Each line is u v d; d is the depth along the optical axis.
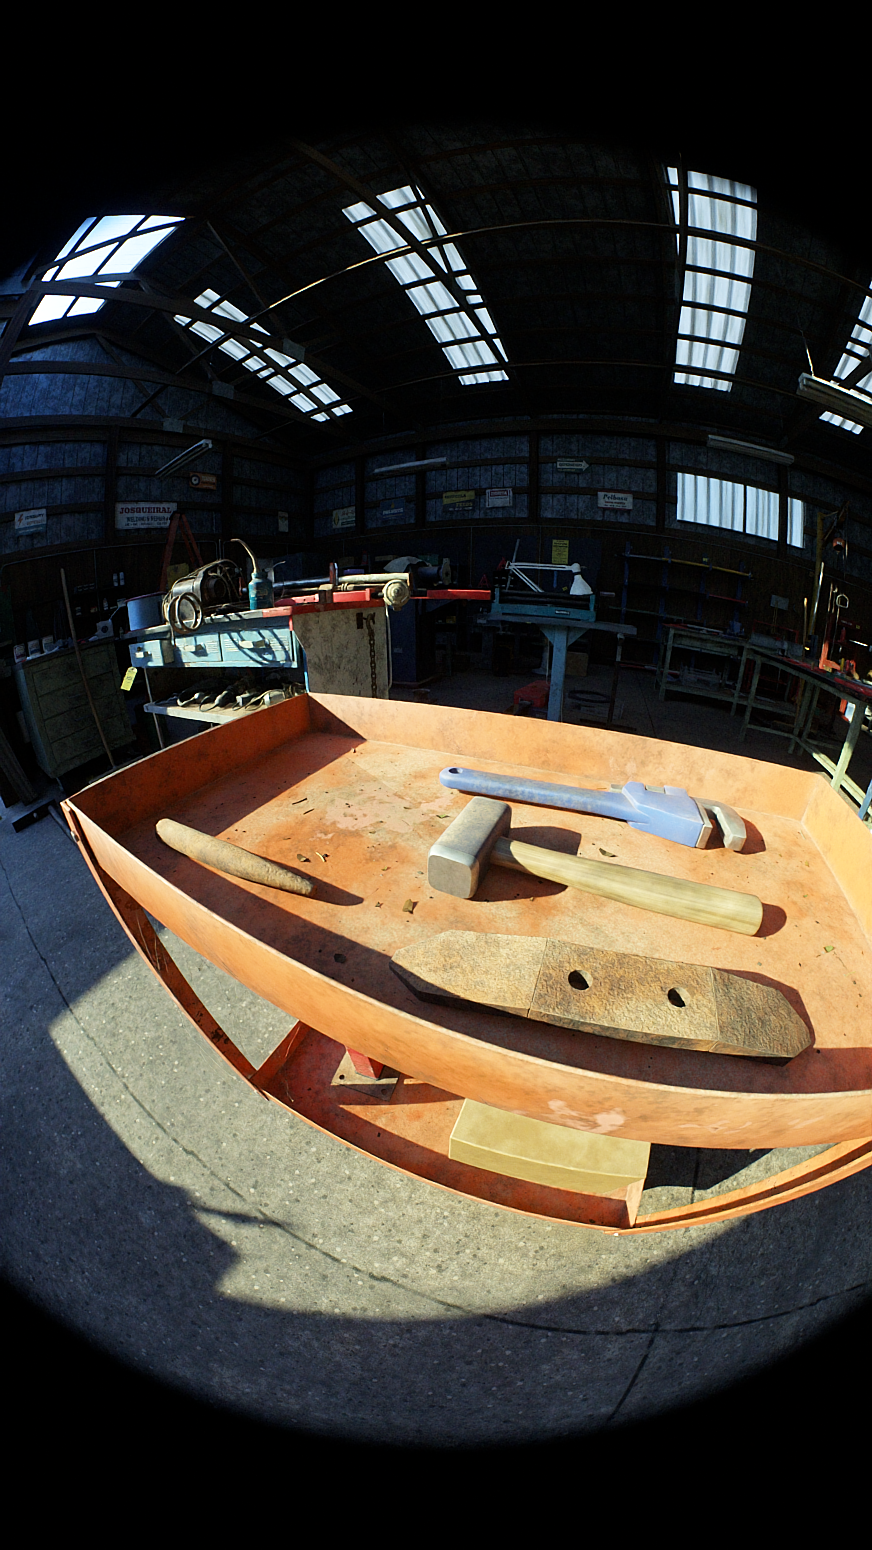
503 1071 0.126
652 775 0.437
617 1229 0.312
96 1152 0.390
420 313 2.836
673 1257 0.292
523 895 0.290
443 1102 0.611
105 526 3.540
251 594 1.145
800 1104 0.077
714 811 0.364
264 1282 0.264
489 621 4.940
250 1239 0.350
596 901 0.281
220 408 4.324
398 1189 0.515
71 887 1.196
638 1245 0.344
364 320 2.941
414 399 4.906
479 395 4.644
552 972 0.187
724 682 4.201
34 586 2.837
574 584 2.167
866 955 0.182
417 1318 0.241
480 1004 0.179
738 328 1.676
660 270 1.298
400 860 0.328
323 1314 0.223
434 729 0.532
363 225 1.141
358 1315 0.235
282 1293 0.250
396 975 0.218
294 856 0.328
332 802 0.415
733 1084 0.136
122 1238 0.223
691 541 4.896
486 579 6.404
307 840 0.351
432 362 3.917
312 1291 0.271
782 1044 0.132
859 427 1.948
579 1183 0.394
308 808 0.403
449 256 1.752
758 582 4.670
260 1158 0.533
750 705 2.789
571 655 5.077
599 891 0.267
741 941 0.228
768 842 0.337
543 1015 0.166
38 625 3.086
